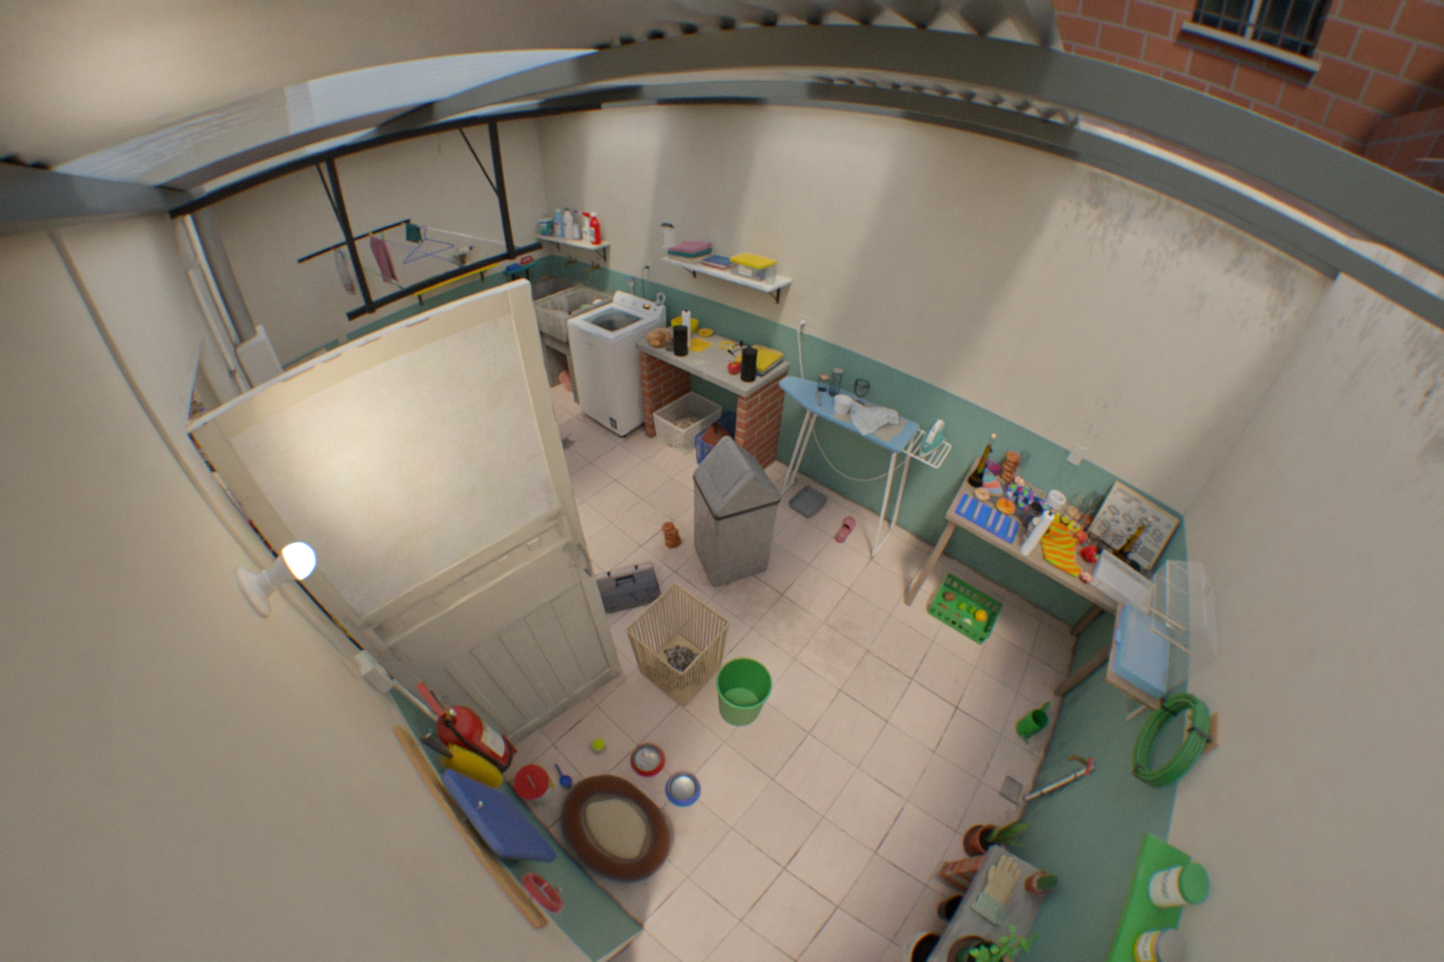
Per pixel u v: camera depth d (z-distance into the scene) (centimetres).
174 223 91.6
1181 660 117.3
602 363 344.4
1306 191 18.7
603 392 364.5
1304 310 92.9
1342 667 46.3
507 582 146.7
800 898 154.3
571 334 353.5
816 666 240.3
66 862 7.4
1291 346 102.7
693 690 230.1
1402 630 34.0
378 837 45.9
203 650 34.9
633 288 375.2
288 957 16.5
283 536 85.3
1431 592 29.8
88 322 30.7
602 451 371.8
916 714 216.8
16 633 10.9
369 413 90.3
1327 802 35.0
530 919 65.2
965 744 201.9
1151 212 126.7
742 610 267.2
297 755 42.1
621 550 298.6
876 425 253.1
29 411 17.4
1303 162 17.7
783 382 288.5
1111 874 86.0
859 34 41.4
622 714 219.5
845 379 286.5
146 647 24.6
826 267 253.9
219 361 110.4
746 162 247.6
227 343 135.7
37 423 18.3
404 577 117.6
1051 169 147.9
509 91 85.4
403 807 62.4
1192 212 113.6
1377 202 13.9
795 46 47.1
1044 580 250.5
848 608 267.5
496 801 100.4
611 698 225.7
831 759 202.2
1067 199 150.2
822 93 119.5
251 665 45.2
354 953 23.0
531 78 79.0
